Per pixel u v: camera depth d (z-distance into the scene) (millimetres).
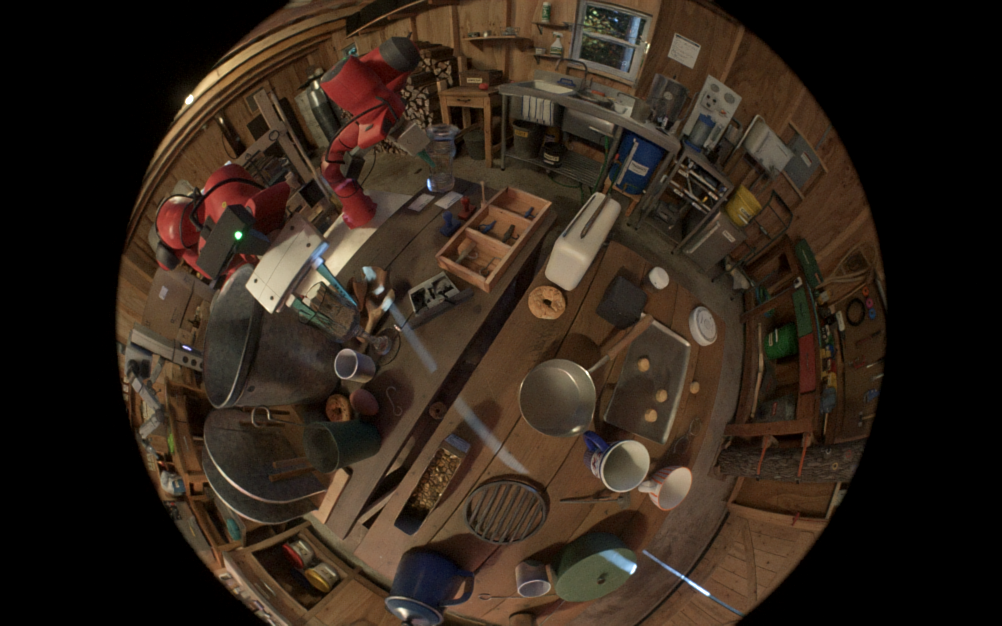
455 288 528
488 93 1078
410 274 584
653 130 807
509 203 675
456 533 331
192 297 690
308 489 286
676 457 384
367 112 207
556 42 717
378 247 621
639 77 726
